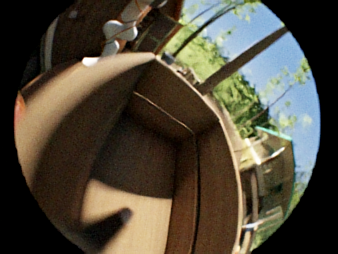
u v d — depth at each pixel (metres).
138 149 0.175
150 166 0.170
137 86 0.137
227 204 0.067
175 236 0.068
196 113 0.166
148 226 0.082
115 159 0.132
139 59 0.063
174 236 0.069
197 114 0.167
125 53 2.141
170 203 0.141
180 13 1.426
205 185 0.118
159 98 0.151
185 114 0.171
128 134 0.177
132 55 0.058
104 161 0.116
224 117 5.999
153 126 0.208
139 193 0.122
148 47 2.336
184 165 0.187
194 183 0.138
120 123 0.176
